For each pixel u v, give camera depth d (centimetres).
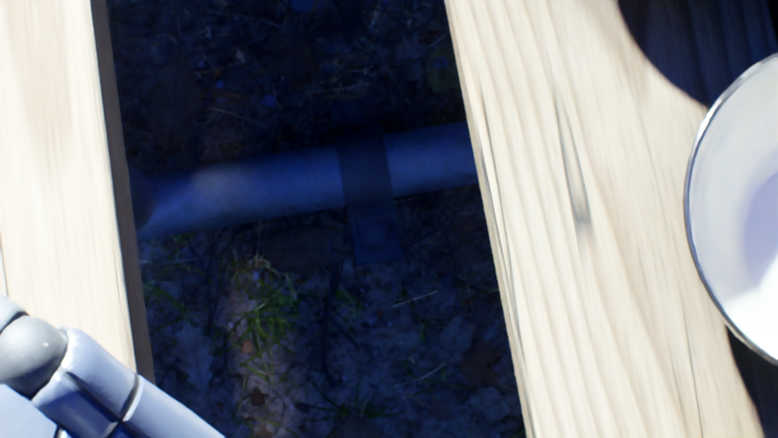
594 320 76.1
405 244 122.9
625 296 76.4
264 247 122.8
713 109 72.7
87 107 46.3
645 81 79.0
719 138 75.2
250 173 120.2
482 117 78.8
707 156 74.9
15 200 45.7
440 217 123.3
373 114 125.5
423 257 122.5
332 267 122.3
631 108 78.7
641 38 79.6
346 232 123.1
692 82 78.9
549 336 76.0
